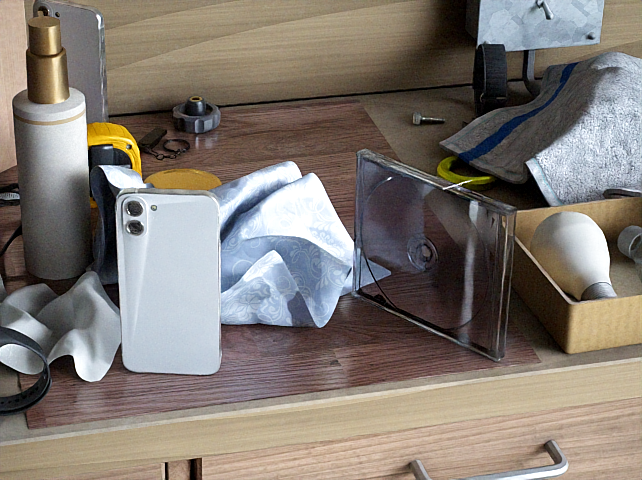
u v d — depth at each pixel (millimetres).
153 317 1180
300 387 1192
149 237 1150
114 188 1247
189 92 1612
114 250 1313
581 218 1302
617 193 1396
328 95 1653
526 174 1430
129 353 1196
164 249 1154
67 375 1200
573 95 1470
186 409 1166
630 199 1371
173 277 1164
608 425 1298
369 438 1242
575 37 1634
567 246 1284
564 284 1286
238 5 1583
